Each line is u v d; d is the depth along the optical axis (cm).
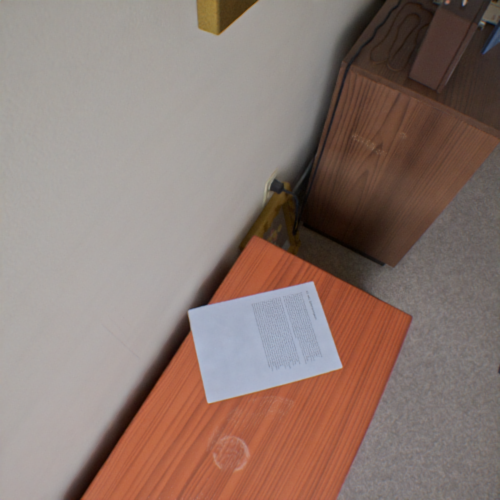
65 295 43.4
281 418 77.1
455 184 95.5
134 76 36.3
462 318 137.8
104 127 36.1
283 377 80.9
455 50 72.6
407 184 104.6
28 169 29.9
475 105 81.0
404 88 82.3
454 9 68.6
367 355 83.9
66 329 46.9
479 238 154.4
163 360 96.3
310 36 78.8
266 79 68.5
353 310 88.6
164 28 36.5
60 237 37.9
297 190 152.3
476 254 150.8
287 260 93.8
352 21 106.1
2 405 40.7
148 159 46.4
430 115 84.1
